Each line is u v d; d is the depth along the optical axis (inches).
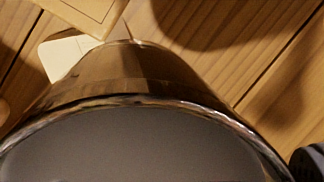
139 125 4.70
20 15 12.35
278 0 11.53
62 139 4.69
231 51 12.20
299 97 12.55
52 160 4.75
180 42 12.24
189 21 11.98
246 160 4.90
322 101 12.53
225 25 11.93
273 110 12.78
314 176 4.44
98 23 9.51
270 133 13.07
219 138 4.80
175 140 4.77
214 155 4.86
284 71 12.29
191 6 11.82
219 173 4.92
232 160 4.89
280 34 11.88
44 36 12.53
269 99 12.65
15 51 12.80
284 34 11.87
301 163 4.83
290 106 12.68
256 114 12.87
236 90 12.63
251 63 12.28
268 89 12.54
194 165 4.87
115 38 11.82
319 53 11.99
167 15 11.97
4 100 13.30
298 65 12.18
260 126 13.01
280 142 13.16
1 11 12.36
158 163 4.84
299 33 11.84
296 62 12.15
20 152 4.70
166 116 4.69
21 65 12.95
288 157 13.33
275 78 12.39
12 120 13.71
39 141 4.67
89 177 4.83
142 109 4.65
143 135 4.73
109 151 4.76
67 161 4.76
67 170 4.79
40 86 13.16
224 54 12.25
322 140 13.01
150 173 4.87
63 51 11.92
